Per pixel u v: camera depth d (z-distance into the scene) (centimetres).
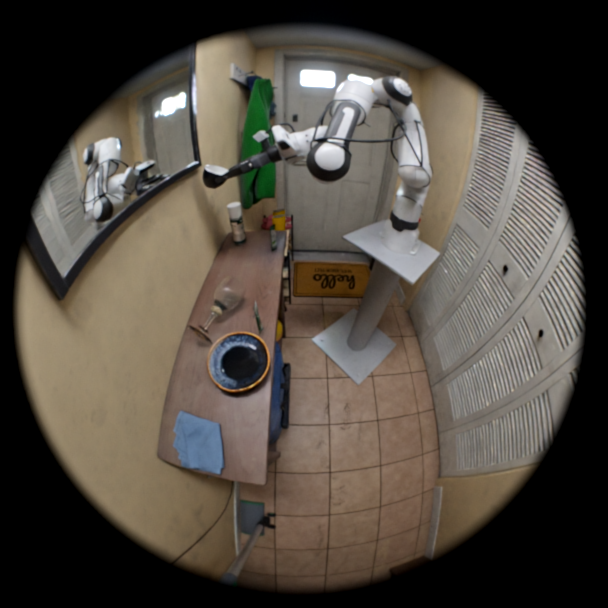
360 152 125.5
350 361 131.0
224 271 67.9
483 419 57.3
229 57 25.8
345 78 69.0
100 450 13.5
